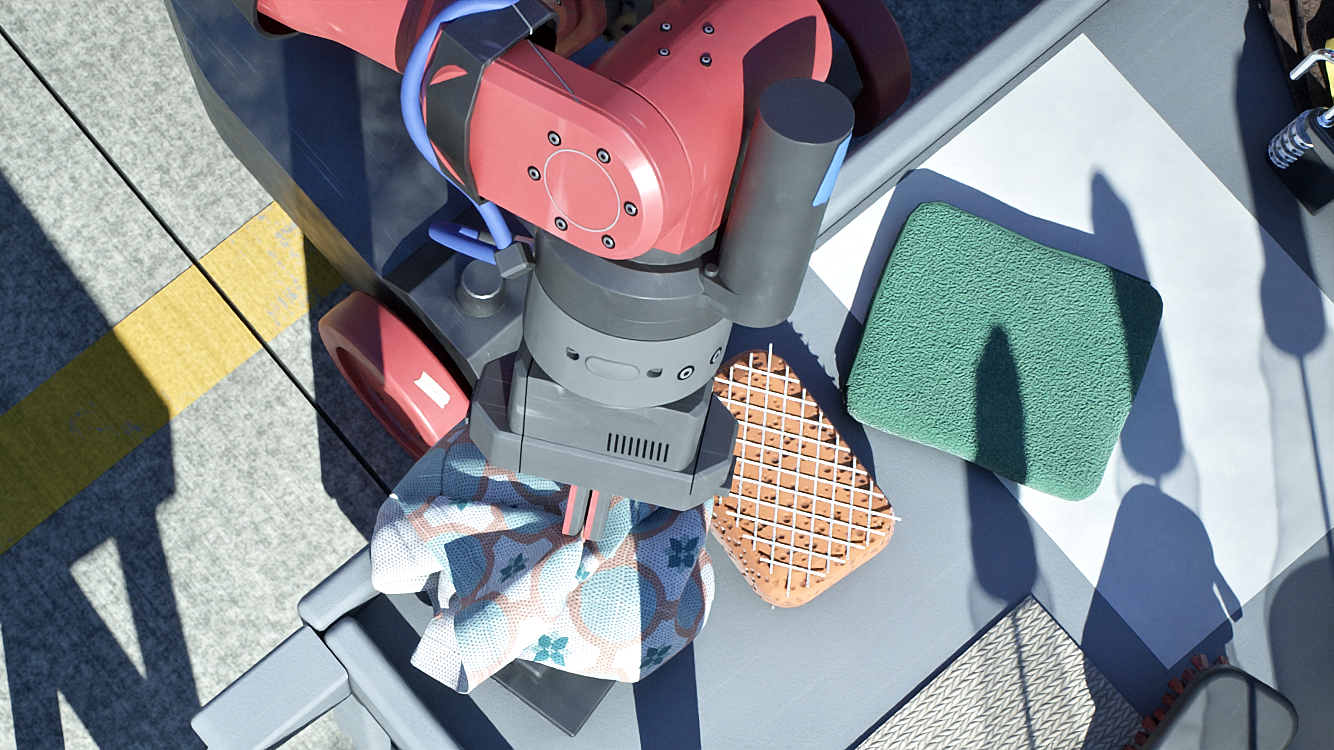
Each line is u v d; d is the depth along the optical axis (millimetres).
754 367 1000
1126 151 1059
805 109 667
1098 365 1024
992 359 1023
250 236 1893
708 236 727
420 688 1015
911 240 1034
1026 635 1016
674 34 685
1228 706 944
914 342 1025
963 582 1023
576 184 683
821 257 1050
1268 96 1064
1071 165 1058
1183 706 950
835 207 1025
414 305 1676
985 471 1032
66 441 1863
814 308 1046
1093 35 1069
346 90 1737
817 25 709
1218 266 1049
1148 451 1034
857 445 1034
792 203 681
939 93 1032
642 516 950
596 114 660
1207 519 1028
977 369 1022
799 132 660
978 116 1062
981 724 1009
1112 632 1019
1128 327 1027
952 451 1023
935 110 1031
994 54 1036
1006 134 1060
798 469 991
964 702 1011
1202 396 1038
